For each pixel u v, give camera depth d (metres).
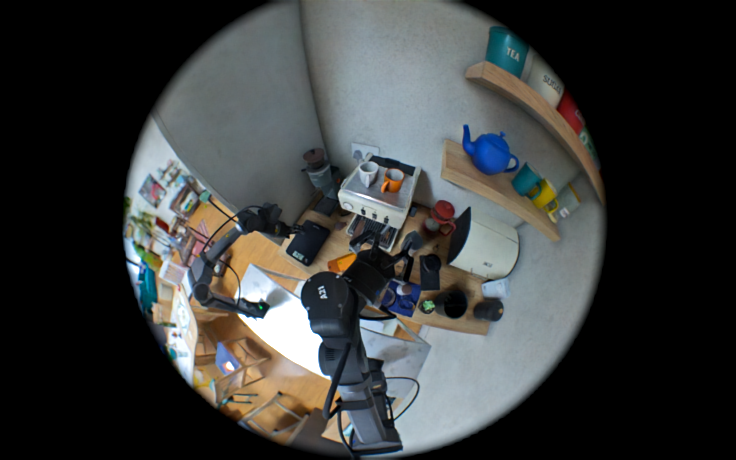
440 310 0.429
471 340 0.457
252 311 0.375
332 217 0.739
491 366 0.216
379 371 0.302
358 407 0.070
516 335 0.218
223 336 0.829
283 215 0.620
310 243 0.644
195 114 0.102
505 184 0.292
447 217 0.519
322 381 0.772
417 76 0.266
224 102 0.161
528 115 0.151
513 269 0.438
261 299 0.500
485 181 0.291
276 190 0.524
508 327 0.288
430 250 0.634
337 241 0.668
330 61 0.285
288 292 0.535
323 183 0.595
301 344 0.412
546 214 0.234
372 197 0.415
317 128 0.583
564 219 0.176
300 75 0.318
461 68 0.178
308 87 0.390
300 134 0.509
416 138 0.471
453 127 0.361
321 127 0.595
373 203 0.405
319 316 0.114
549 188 0.178
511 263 0.426
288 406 0.455
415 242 0.621
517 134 0.229
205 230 1.696
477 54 0.110
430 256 0.580
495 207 0.515
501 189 0.279
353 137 0.589
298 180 0.632
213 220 1.824
